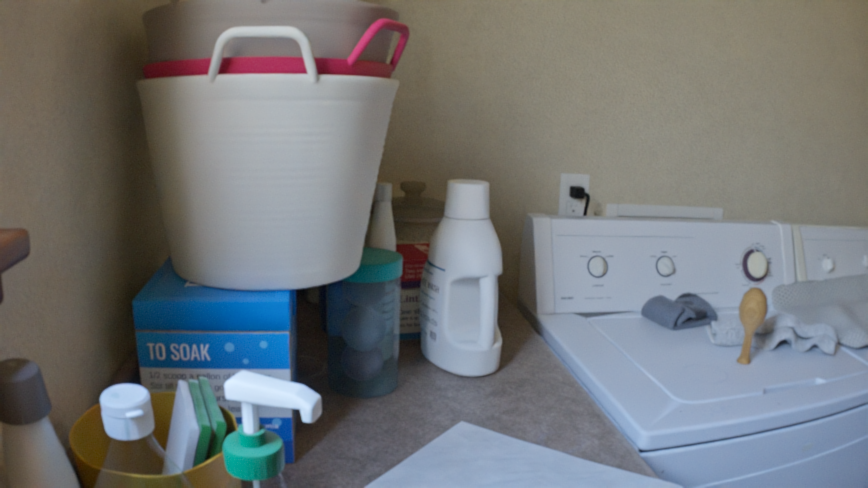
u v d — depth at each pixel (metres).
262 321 0.686
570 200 1.472
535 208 1.471
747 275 1.364
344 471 0.721
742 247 1.379
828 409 0.861
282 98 0.636
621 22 1.398
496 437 0.811
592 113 1.438
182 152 0.663
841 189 1.581
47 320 0.510
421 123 1.395
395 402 0.905
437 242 1.004
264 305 0.683
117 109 0.704
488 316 0.975
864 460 0.920
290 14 0.621
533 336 1.183
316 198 0.696
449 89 1.386
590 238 1.329
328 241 0.729
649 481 0.698
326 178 0.695
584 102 1.430
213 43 0.624
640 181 1.489
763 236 1.392
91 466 0.432
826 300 1.371
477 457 0.761
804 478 0.887
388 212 1.009
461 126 1.408
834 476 0.906
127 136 0.753
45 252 0.509
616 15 1.393
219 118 0.637
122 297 0.746
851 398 0.867
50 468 0.347
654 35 1.414
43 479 0.338
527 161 1.444
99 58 0.622
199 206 0.679
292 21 0.625
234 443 0.349
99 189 0.657
